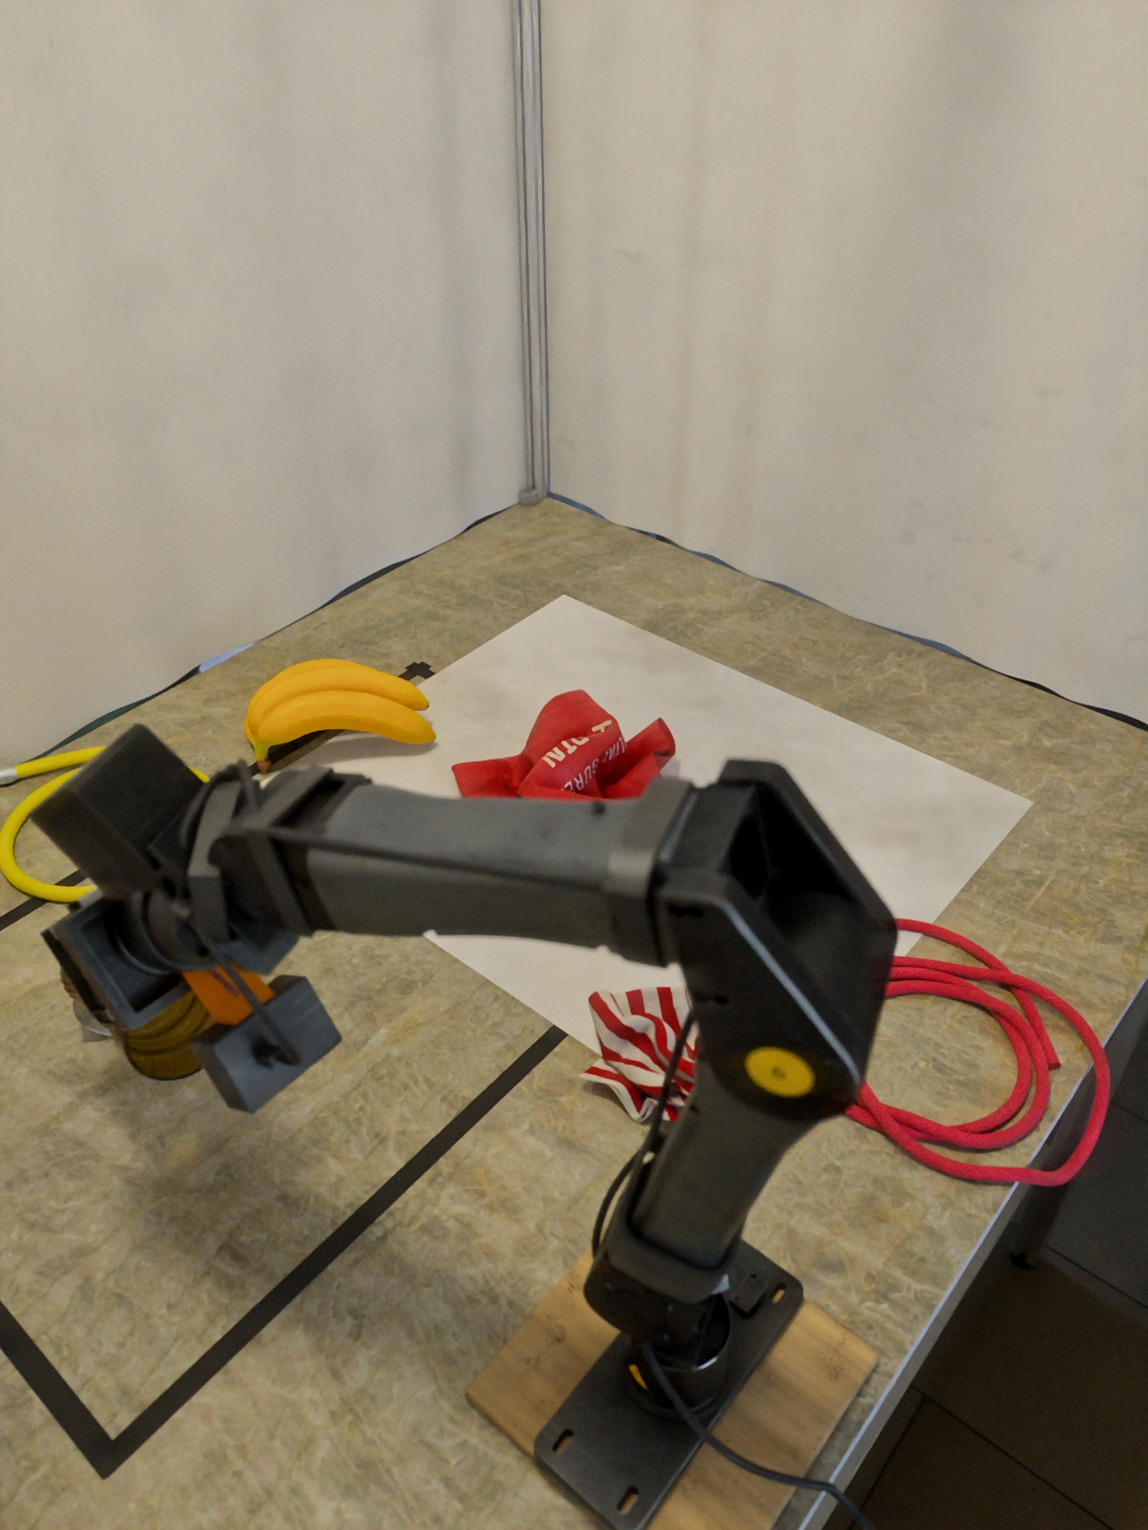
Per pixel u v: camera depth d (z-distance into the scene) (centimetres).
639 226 137.1
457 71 130.2
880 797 118.7
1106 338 110.8
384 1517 70.4
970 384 121.7
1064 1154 159.6
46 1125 90.6
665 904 44.6
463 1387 75.9
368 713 118.1
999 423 122.2
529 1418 73.5
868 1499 152.8
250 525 132.7
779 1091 48.6
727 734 126.5
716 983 46.2
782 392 135.6
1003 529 126.9
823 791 119.4
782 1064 47.5
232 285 119.0
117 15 101.4
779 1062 47.5
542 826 50.9
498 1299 80.2
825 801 118.3
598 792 112.7
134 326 114.1
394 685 121.8
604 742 111.8
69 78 100.7
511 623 143.1
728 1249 64.9
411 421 145.1
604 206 139.3
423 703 123.9
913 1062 94.6
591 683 133.6
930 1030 97.0
